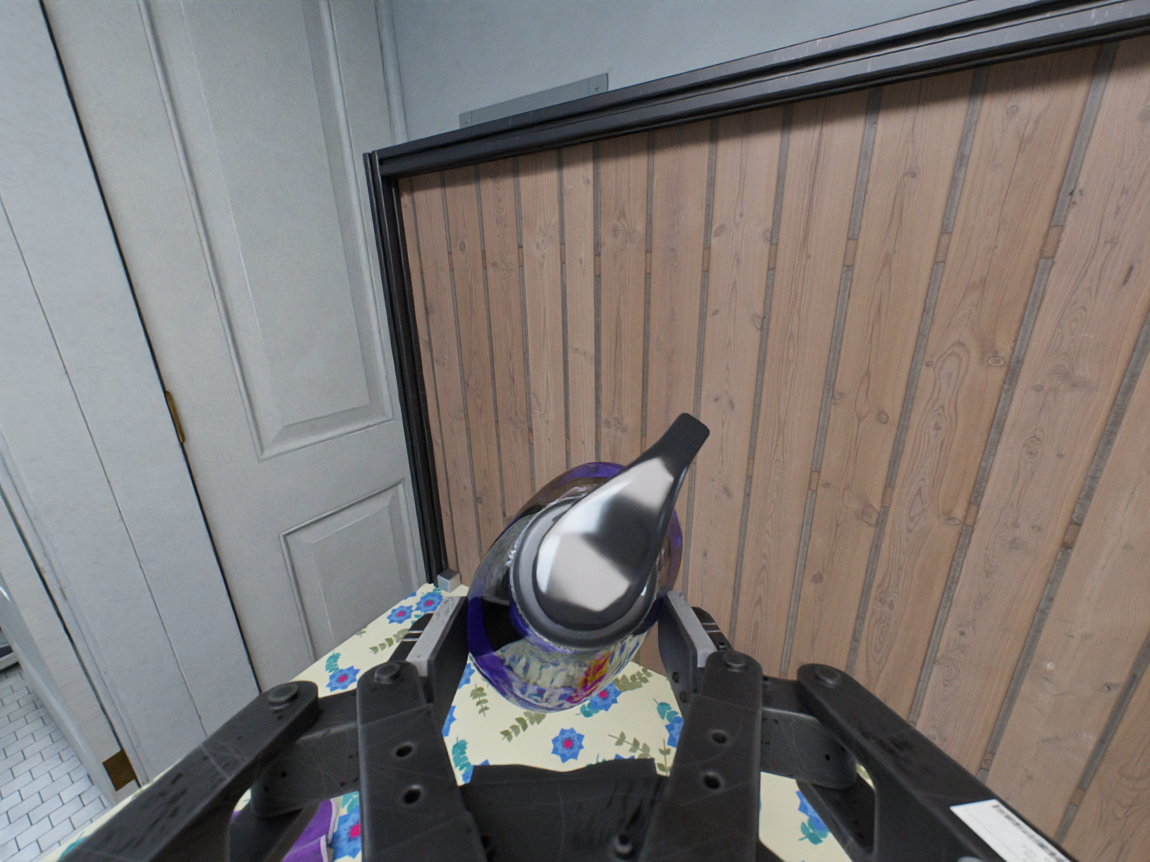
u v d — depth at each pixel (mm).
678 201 420
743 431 447
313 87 949
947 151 317
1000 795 416
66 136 657
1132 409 304
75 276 684
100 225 699
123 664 800
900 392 370
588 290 494
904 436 377
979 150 308
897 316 357
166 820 62
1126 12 244
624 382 502
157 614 832
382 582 1289
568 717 539
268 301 935
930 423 365
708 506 490
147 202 755
